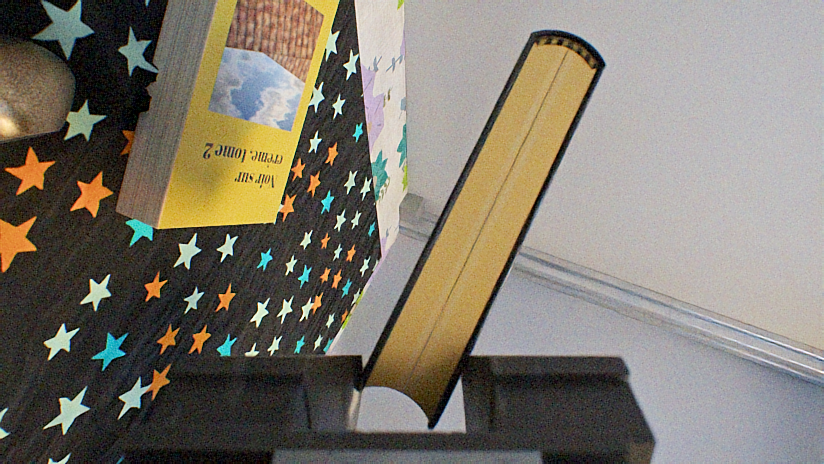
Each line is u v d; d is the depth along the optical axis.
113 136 0.343
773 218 0.704
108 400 0.424
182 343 0.493
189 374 0.102
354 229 0.807
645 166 0.731
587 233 0.877
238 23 0.363
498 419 0.095
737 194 0.701
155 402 0.484
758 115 0.611
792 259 0.740
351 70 0.625
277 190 0.485
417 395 0.166
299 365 0.103
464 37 0.701
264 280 0.600
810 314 0.801
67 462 0.403
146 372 0.458
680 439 0.807
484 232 0.173
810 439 0.803
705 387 0.854
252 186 0.446
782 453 0.792
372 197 0.833
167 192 0.355
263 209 0.474
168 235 0.427
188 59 0.345
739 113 0.619
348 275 0.850
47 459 0.383
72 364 0.377
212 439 0.085
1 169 0.283
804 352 0.845
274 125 0.446
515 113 0.179
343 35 0.580
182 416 0.094
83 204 0.341
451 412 0.835
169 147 0.352
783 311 0.820
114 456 0.454
